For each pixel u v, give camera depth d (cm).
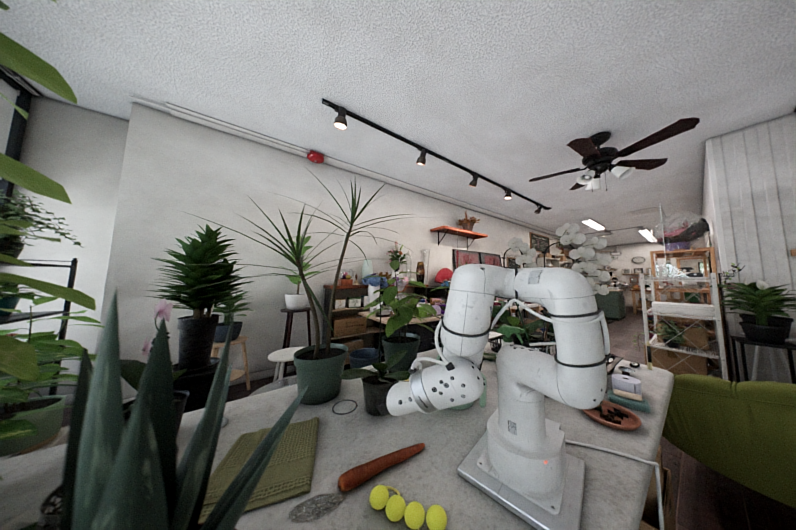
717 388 75.4
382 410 35.1
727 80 138.4
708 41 116.0
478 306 33.5
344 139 199.8
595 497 34.6
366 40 116.7
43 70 31.3
